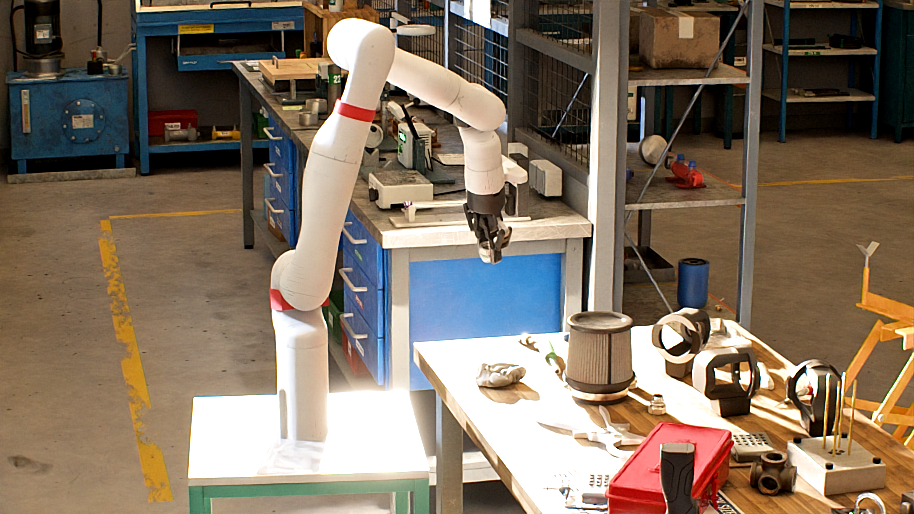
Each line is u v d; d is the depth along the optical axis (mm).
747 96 4815
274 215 6737
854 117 11288
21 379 6143
